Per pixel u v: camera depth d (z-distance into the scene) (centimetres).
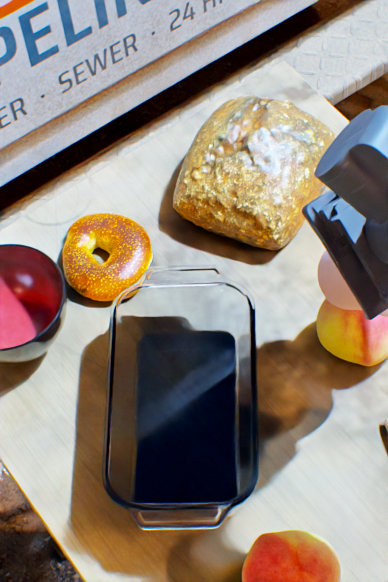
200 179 118.8
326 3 249.6
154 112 236.8
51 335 110.3
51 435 111.7
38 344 109.5
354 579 102.1
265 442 109.7
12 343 116.1
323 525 105.0
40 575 187.3
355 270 88.4
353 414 110.6
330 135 122.2
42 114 158.4
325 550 97.2
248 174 116.6
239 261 120.6
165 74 170.2
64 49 152.1
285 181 116.9
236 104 121.9
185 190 119.7
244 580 97.7
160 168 127.8
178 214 124.3
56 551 189.3
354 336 108.1
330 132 122.5
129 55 160.8
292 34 245.5
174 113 183.9
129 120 236.1
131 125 235.4
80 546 105.6
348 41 189.4
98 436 111.3
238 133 119.4
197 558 104.2
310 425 110.3
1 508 193.9
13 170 164.5
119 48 158.5
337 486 106.9
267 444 109.6
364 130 74.0
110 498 107.9
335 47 188.9
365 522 104.9
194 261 121.0
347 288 99.5
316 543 97.4
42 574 187.4
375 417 110.3
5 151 160.8
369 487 106.6
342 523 105.0
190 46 169.1
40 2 143.5
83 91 160.2
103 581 103.7
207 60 173.9
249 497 107.0
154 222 124.0
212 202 118.0
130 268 117.7
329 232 87.2
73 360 115.9
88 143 233.7
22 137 161.3
